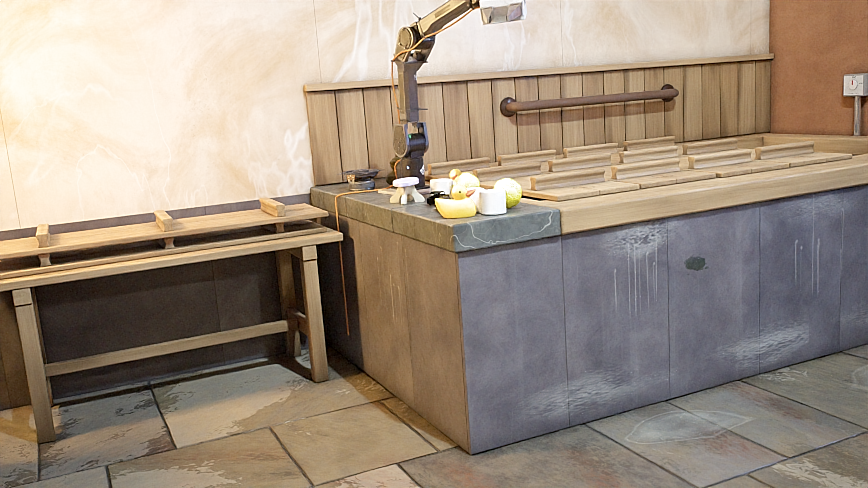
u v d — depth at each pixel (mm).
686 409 2000
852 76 2987
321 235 2306
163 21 2361
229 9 2434
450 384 1877
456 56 2770
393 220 2012
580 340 1916
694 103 3220
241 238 2267
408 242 1978
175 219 2387
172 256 2150
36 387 2044
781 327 2196
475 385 1810
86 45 2285
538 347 1868
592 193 1972
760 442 1799
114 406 2295
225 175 2499
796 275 2191
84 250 2257
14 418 2256
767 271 2143
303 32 2538
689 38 3179
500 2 1816
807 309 2228
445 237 1758
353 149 2650
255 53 2485
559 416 1922
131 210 2399
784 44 3290
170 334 2498
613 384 1977
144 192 2407
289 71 2537
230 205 2519
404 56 2178
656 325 2008
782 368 2218
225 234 2356
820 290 2239
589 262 1894
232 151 2498
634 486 1645
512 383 1852
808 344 2250
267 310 2617
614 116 3067
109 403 2321
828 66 3124
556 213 1823
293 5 2512
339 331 2593
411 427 2015
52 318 2350
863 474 1627
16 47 2213
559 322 1883
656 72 3120
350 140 2641
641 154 2538
